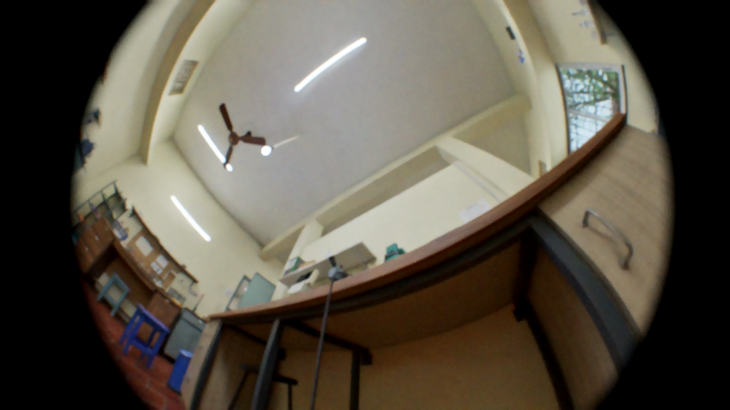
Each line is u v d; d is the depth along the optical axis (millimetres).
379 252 1248
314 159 2471
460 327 554
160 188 1594
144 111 836
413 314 439
